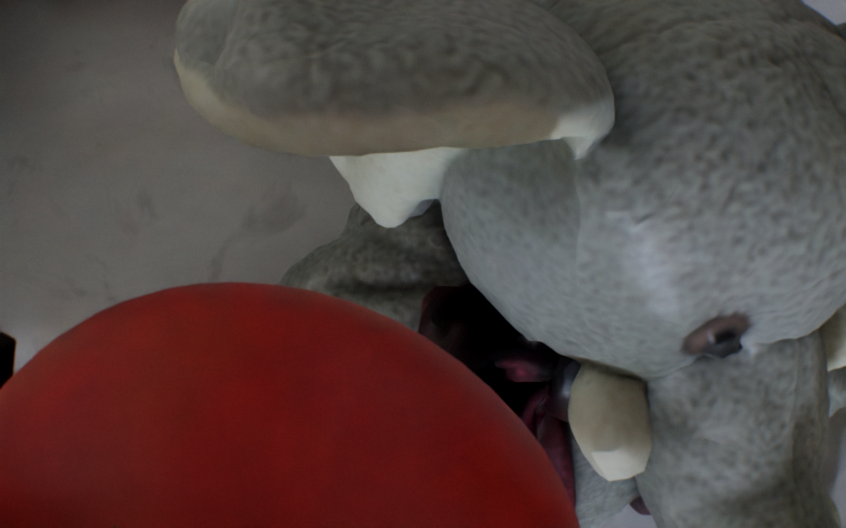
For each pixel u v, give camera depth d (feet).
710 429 0.464
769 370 0.451
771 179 0.383
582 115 0.332
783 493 0.460
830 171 0.385
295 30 0.319
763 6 0.426
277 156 0.970
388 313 0.642
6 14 0.922
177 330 0.179
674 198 0.385
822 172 0.384
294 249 0.961
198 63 0.363
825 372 0.489
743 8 0.420
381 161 0.489
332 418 0.166
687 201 0.385
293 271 0.688
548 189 0.410
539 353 0.575
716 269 0.397
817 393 0.475
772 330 0.433
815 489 0.468
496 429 0.191
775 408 0.457
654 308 0.411
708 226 0.387
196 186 0.947
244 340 0.177
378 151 0.327
